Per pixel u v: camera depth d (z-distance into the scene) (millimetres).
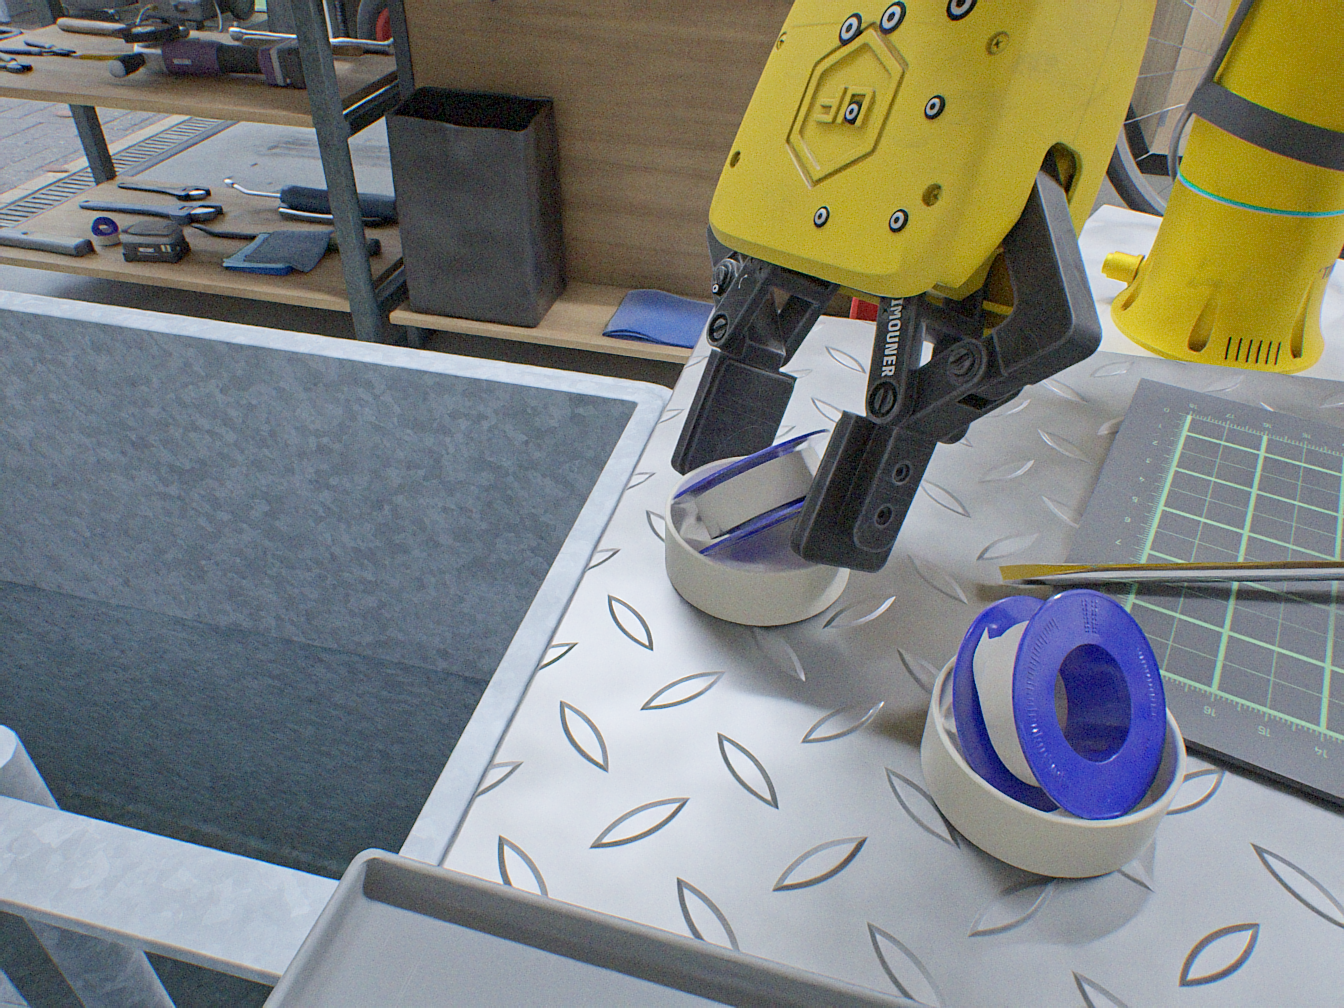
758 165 284
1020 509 330
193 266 2119
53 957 395
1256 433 362
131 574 652
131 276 2094
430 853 282
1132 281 835
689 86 1816
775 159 277
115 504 614
